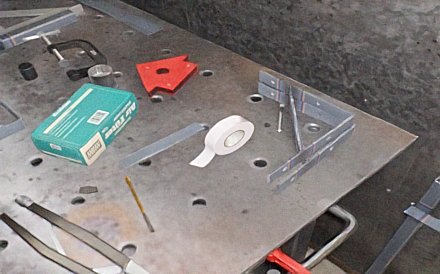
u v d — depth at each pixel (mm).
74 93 751
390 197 926
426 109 713
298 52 844
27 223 560
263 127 651
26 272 509
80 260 515
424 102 707
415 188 851
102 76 713
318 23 761
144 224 544
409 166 825
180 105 704
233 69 762
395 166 853
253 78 739
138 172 607
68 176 613
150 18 917
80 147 593
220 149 597
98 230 543
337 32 743
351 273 1288
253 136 639
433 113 708
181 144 640
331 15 729
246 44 945
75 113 646
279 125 630
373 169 576
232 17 920
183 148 634
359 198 1010
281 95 675
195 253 509
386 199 940
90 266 508
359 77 772
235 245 512
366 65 744
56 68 811
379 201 962
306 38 804
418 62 667
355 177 569
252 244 511
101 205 571
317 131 648
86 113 644
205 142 596
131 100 669
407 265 1044
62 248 521
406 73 696
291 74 901
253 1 843
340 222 1141
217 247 512
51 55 845
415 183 842
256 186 572
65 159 632
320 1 727
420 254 978
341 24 726
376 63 726
